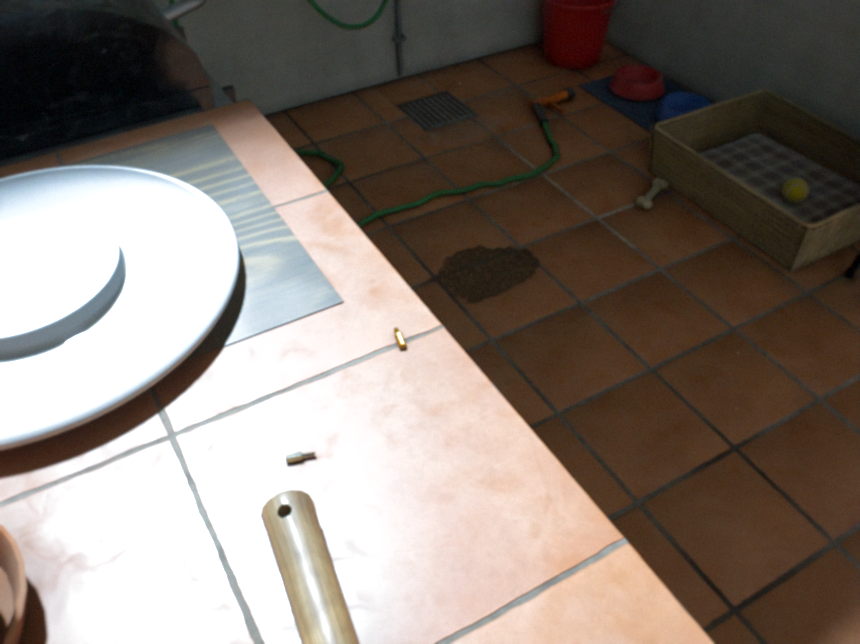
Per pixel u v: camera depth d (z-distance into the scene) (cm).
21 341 52.4
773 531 140.5
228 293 56.3
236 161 72.5
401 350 54.4
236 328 56.1
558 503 45.2
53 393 50.4
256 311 57.4
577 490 45.8
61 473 47.1
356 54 258.5
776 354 173.0
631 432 157.8
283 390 51.8
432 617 40.2
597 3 277.8
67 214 62.1
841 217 186.8
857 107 212.4
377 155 235.8
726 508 144.3
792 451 153.5
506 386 167.4
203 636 39.6
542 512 44.7
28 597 41.1
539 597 40.9
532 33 289.4
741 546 138.5
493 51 285.6
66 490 46.2
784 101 228.4
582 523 44.2
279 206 67.2
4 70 81.6
